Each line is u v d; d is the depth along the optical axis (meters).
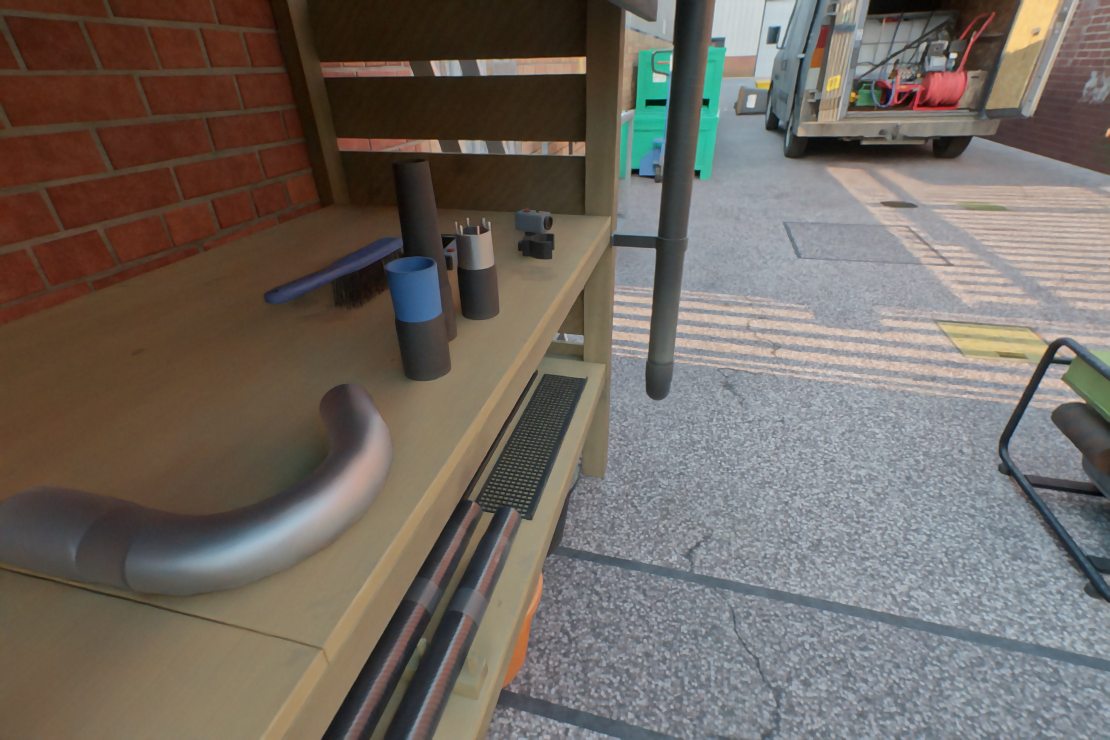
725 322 2.609
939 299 2.791
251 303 0.812
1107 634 1.191
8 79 0.782
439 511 0.472
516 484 1.021
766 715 1.050
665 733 1.025
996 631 1.197
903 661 1.140
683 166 1.114
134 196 0.962
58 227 0.858
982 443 1.763
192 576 0.338
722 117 11.666
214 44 1.082
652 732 1.027
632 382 2.138
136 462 0.488
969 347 2.339
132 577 0.338
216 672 0.317
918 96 5.802
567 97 1.200
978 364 2.205
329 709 0.342
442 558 0.781
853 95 6.583
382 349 0.671
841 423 1.871
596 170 1.194
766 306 2.766
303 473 0.468
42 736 0.291
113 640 0.337
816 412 1.932
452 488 0.495
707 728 1.031
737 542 1.420
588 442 1.590
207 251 1.048
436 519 0.468
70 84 0.854
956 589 1.289
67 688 0.312
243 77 1.154
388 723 0.661
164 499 0.445
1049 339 2.380
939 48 5.952
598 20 1.053
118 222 0.945
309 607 0.352
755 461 1.703
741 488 1.597
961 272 3.122
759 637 1.188
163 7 0.979
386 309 0.782
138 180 0.966
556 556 1.391
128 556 0.338
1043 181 5.144
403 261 0.578
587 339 1.416
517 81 1.211
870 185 5.242
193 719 0.295
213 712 0.298
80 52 0.863
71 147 0.862
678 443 1.791
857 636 1.188
